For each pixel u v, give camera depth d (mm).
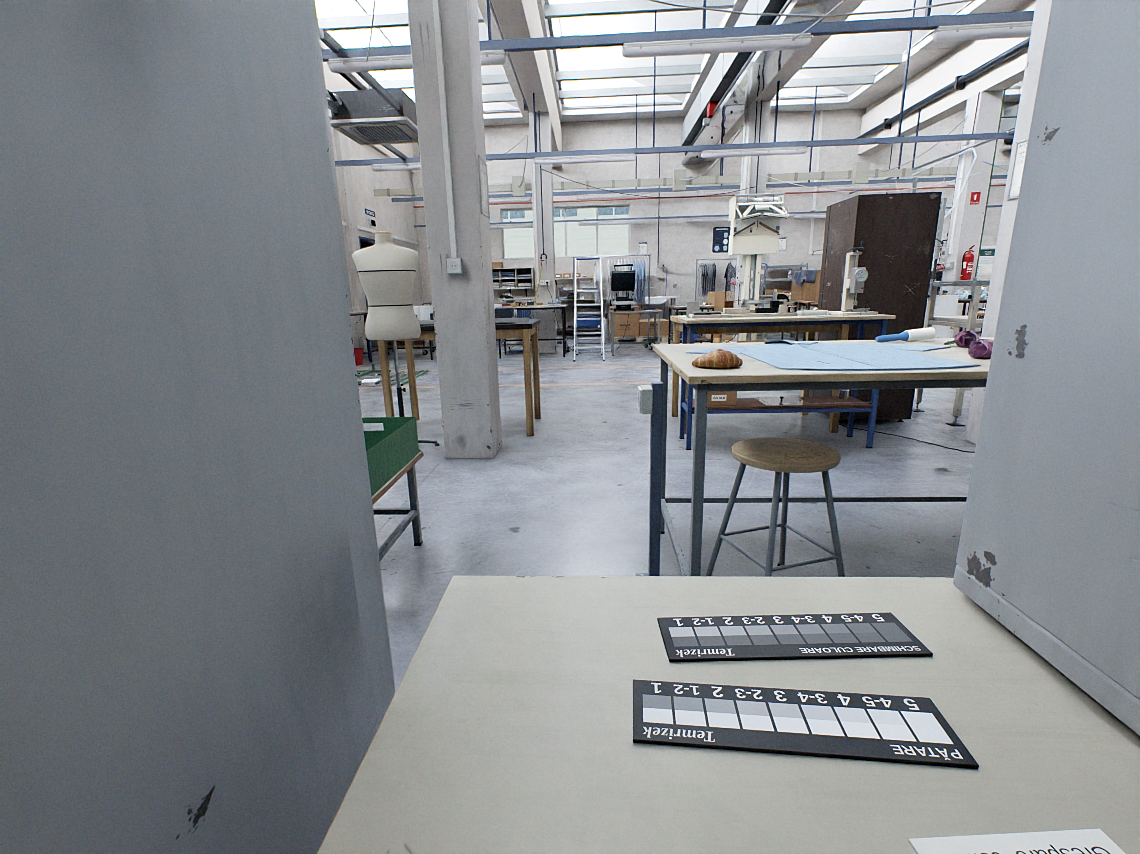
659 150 8265
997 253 3480
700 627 453
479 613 487
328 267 510
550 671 410
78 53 263
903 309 4110
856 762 325
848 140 8095
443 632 461
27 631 236
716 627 453
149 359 303
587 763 329
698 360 1591
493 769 327
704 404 1505
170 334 319
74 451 259
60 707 251
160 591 309
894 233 3981
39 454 243
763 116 8879
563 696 384
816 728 347
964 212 9075
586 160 8343
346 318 546
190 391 334
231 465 371
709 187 11527
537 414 4801
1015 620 422
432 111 3171
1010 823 286
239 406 380
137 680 293
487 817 297
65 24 257
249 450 390
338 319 529
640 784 314
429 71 3120
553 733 352
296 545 450
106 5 279
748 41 4518
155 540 306
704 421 1517
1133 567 329
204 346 346
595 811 299
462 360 3530
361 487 577
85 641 263
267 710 408
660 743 341
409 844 283
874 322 3479
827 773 318
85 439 265
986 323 3585
